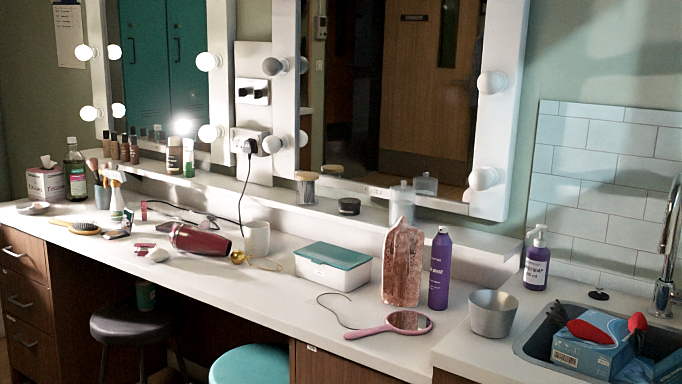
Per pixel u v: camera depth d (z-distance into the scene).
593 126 1.441
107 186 2.148
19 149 3.069
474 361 1.152
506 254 1.503
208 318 2.405
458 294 1.632
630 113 1.388
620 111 1.400
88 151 2.564
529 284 1.475
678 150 1.347
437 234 1.503
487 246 1.553
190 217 2.223
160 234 2.036
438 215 1.744
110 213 2.148
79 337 2.271
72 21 2.578
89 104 2.634
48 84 2.791
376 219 1.749
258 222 1.901
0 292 2.389
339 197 1.940
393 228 1.503
